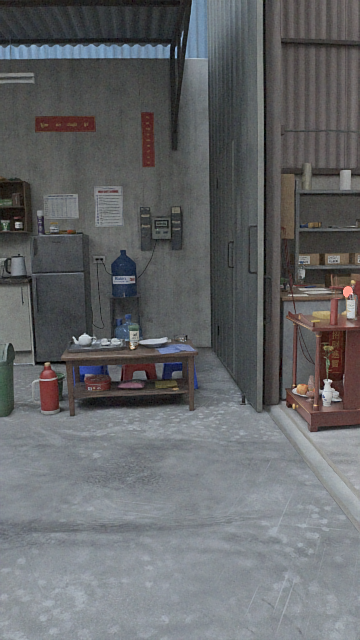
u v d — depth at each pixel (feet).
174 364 12.592
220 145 14.121
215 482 7.646
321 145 16.933
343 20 16.333
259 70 9.601
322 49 16.430
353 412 9.573
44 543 6.097
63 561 5.735
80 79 15.960
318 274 17.611
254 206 10.260
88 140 16.282
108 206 16.657
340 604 4.918
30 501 7.138
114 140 16.349
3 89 15.812
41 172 16.318
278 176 10.490
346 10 16.284
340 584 5.222
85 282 15.297
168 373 12.595
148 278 17.149
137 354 10.604
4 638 4.538
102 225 16.737
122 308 17.236
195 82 16.265
